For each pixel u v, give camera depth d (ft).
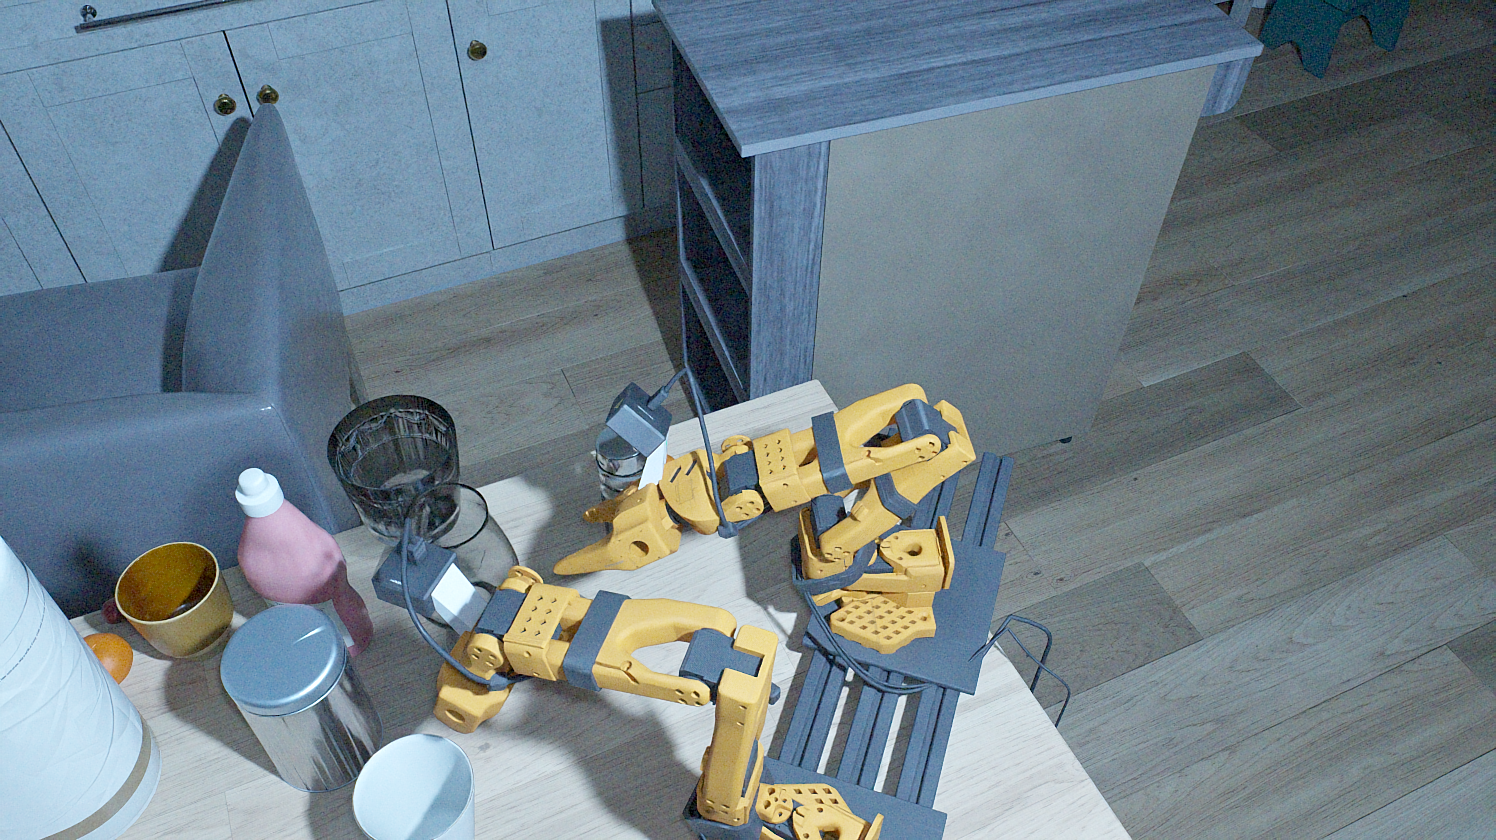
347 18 6.762
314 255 6.133
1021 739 3.164
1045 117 5.476
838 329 6.048
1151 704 6.449
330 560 3.004
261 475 2.796
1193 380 8.125
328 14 6.700
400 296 8.540
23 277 7.055
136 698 3.212
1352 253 9.071
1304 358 8.285
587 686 2.329
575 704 3.217
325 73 6.960
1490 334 8.477
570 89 7.740
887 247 5.739
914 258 5.860
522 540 3.586
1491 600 6.937
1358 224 9.312
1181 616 6.833
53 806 2.722
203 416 4.600
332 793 3.038
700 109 6.331
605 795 3.044
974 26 5.675
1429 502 7.427
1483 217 9.396
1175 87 5.621
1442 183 9.691
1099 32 5.653
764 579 3.501
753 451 2.847
